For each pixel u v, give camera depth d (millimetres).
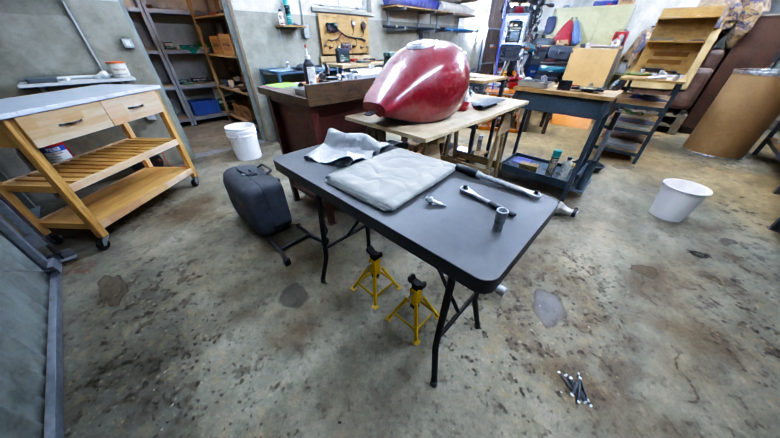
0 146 1336
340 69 3330
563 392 1027
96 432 911
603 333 1236
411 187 817
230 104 4444
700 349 1176
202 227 1900
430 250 608
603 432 923
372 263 1309
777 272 1575
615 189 2443
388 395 1014
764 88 2701
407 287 1456
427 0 4082
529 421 948
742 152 3034
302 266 1583
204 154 3073
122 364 1101
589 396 1017
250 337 1205
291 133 1828
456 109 1458
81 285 1448
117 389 1023
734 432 926
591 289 1455
